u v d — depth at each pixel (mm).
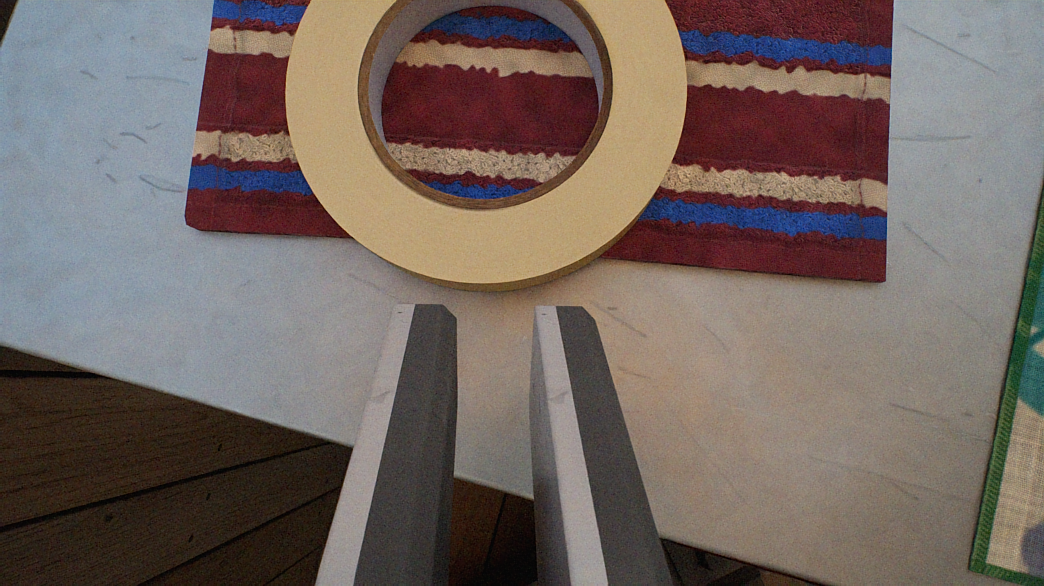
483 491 1186
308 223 238
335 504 1189
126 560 569
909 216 238
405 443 71
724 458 229
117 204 245
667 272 237
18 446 414
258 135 242
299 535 1022
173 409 577
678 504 228
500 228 216
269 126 242
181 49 251
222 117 243
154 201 245
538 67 243
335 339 237
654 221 235
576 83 242
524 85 242
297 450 929
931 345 232
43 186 246
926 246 236
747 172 236
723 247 233
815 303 235
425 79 243
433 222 217
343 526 60
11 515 423
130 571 580
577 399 80
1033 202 237
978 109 242
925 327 233
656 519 227
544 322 97
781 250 233
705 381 232
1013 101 242
